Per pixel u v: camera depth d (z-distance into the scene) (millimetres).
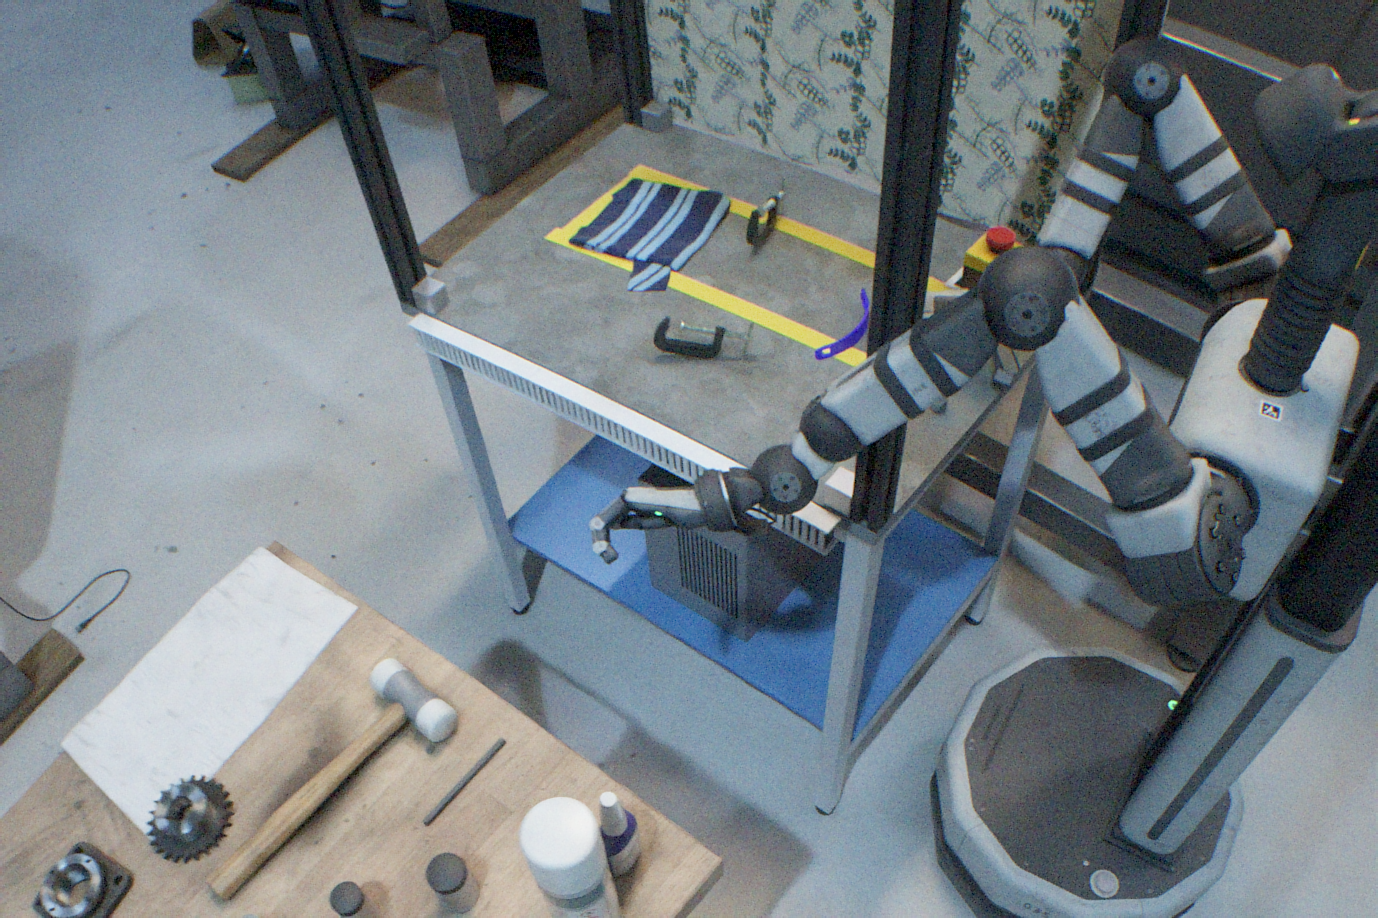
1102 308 1476
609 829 953
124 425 2739
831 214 1443
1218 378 932
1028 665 1748
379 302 2734
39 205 3332
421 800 1095
